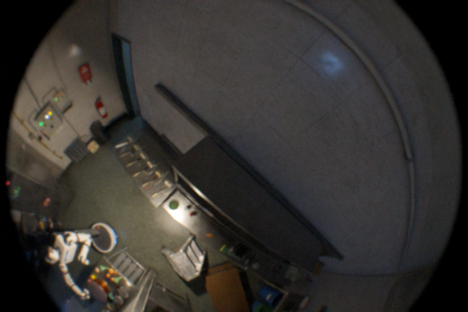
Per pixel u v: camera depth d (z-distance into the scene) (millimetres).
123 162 1314
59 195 731
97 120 1561
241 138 718
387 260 423
